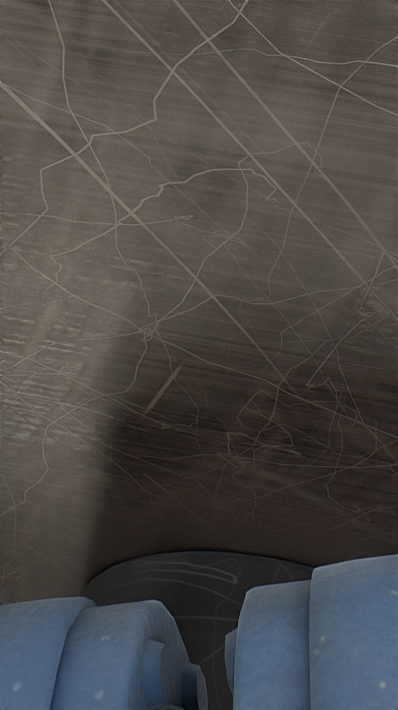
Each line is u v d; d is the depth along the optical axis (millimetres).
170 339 202
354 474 221
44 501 248
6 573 274
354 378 201
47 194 182
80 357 210
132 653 57
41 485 244
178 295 194
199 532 246
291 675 54
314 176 170
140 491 239
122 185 178
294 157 168
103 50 160
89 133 172
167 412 218
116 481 238
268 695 54
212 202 177
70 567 267
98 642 58
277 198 174
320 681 53
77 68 163
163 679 59
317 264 183
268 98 161
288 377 204
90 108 168
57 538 258
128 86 164
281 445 219
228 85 161
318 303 189
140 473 234
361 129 162
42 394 221
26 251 193
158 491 238
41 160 177
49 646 58
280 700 53
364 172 168
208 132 167
